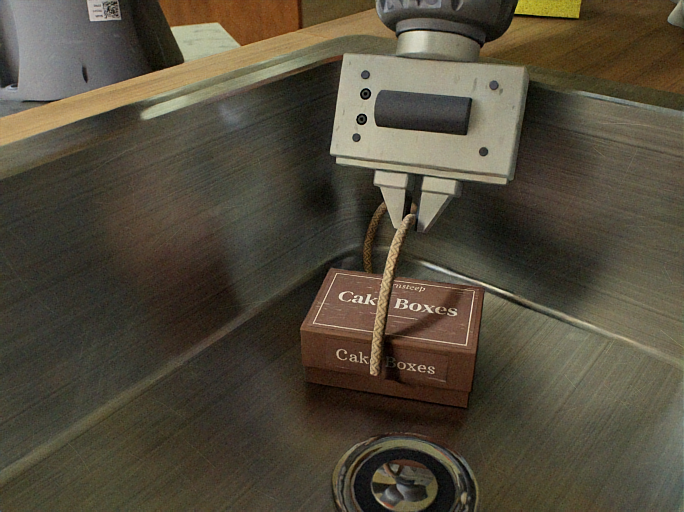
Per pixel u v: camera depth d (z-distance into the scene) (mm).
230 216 520
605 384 486
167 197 467
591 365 504
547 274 551
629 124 467
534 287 563
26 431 428
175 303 499
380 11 470
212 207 503
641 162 471
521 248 557
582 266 528
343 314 478
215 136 486
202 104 471
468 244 590
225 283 535
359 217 636
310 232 602
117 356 470
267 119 523
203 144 480
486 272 588
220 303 536
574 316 548
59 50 720
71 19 715
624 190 486
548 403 471
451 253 605
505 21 455
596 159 490
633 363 505
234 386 490
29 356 416
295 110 544
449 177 474
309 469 424
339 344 464
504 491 408
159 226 469
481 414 463
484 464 426
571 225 522
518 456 431
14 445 424
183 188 476
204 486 414
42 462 430
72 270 424
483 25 450
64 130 423
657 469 419
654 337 511
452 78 461
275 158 541
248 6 2020
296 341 533
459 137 460
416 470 418
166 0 2245
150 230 463
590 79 499
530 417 460
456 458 428
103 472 423
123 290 459
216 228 511
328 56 564
